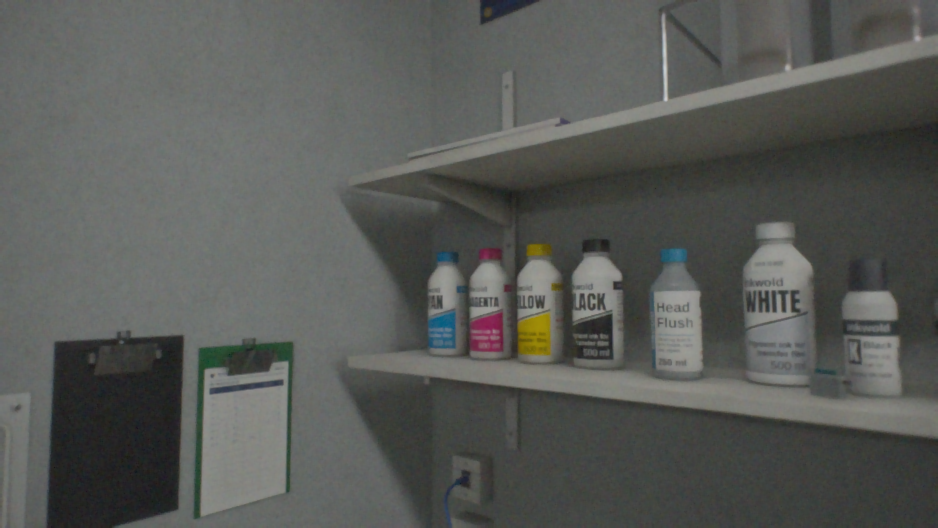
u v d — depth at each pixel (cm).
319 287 101.4
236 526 87.9
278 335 94.9
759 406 55.5
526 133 77.7
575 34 101.7
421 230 121.3
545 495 101.3
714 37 85.5
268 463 91.9
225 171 89.5
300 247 98.9
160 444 79.9
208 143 87.7
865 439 70.9
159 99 82.6
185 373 83.4
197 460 83.6
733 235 82.4
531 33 108.2
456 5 121.8
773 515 77.2
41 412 70.3
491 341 92.3
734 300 81.9
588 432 96.3
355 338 106.8
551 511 100.4
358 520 105.2
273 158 95.9
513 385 75.3
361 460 106.4
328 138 104.5
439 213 122.3
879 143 71.4
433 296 100.4
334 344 103.2
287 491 94.3
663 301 69.5
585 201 98.8
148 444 78.7
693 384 65.0
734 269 82.0
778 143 74.8
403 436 114.5
